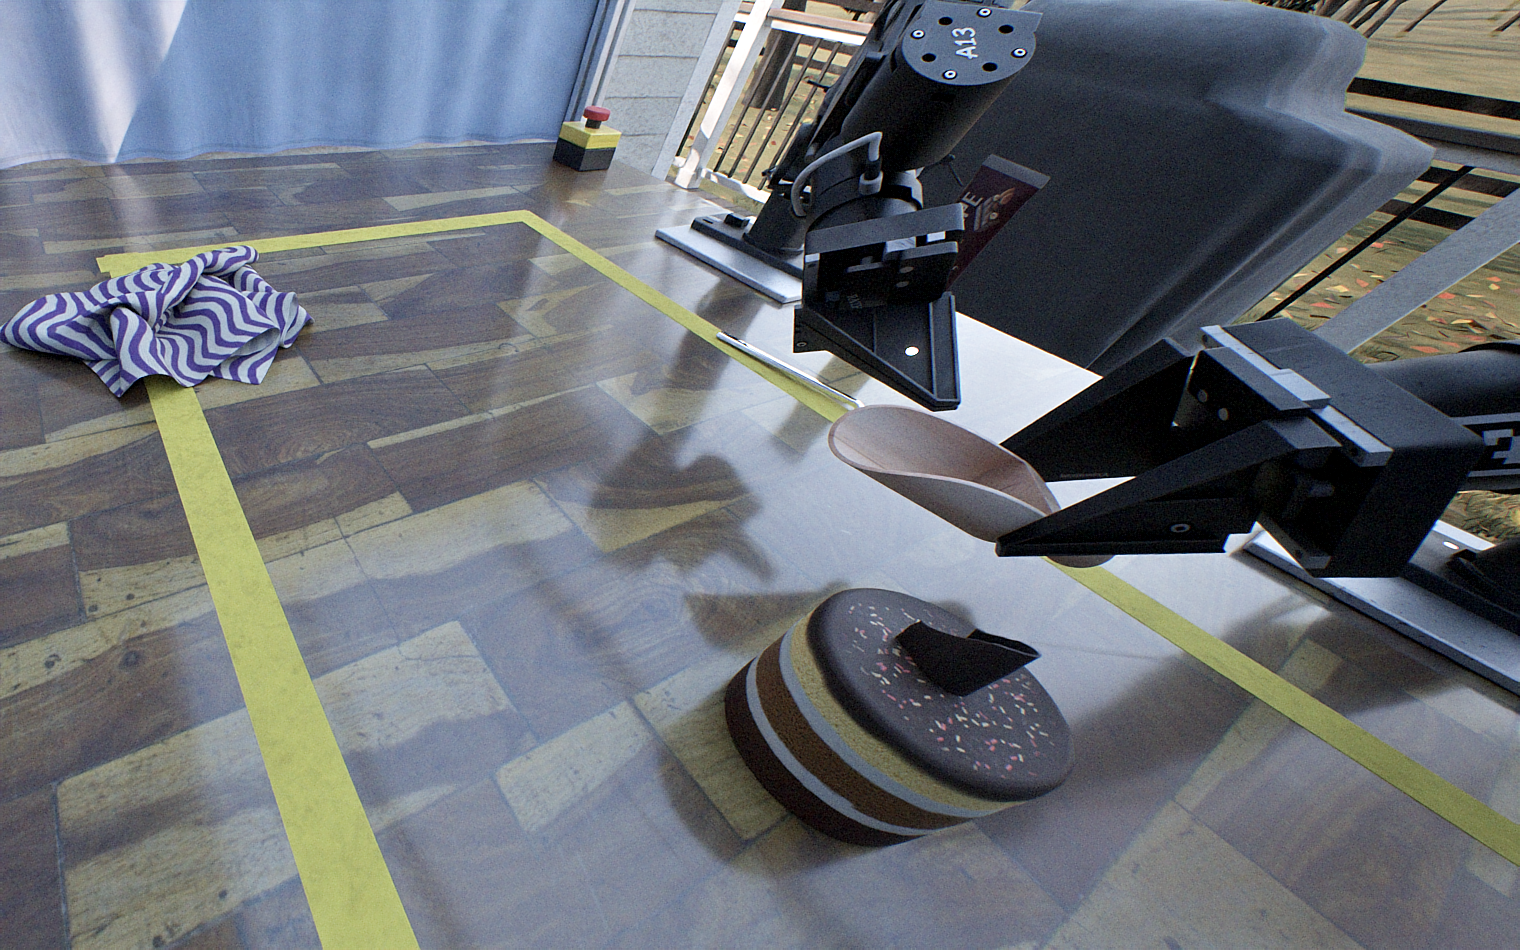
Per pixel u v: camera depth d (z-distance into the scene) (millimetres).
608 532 362
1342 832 265
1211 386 259
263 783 243
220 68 775
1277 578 381
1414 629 350
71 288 525
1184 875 246
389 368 474
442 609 312
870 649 227
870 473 294
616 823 243
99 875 216
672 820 245
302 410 425
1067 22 1843
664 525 370
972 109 320
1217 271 1649
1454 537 414
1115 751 284
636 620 317
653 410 461
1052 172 1886
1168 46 1667
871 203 371
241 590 310
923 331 352
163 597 303
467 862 228
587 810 245
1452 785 285
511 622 309
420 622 305
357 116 887
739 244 702
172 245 606
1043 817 259
